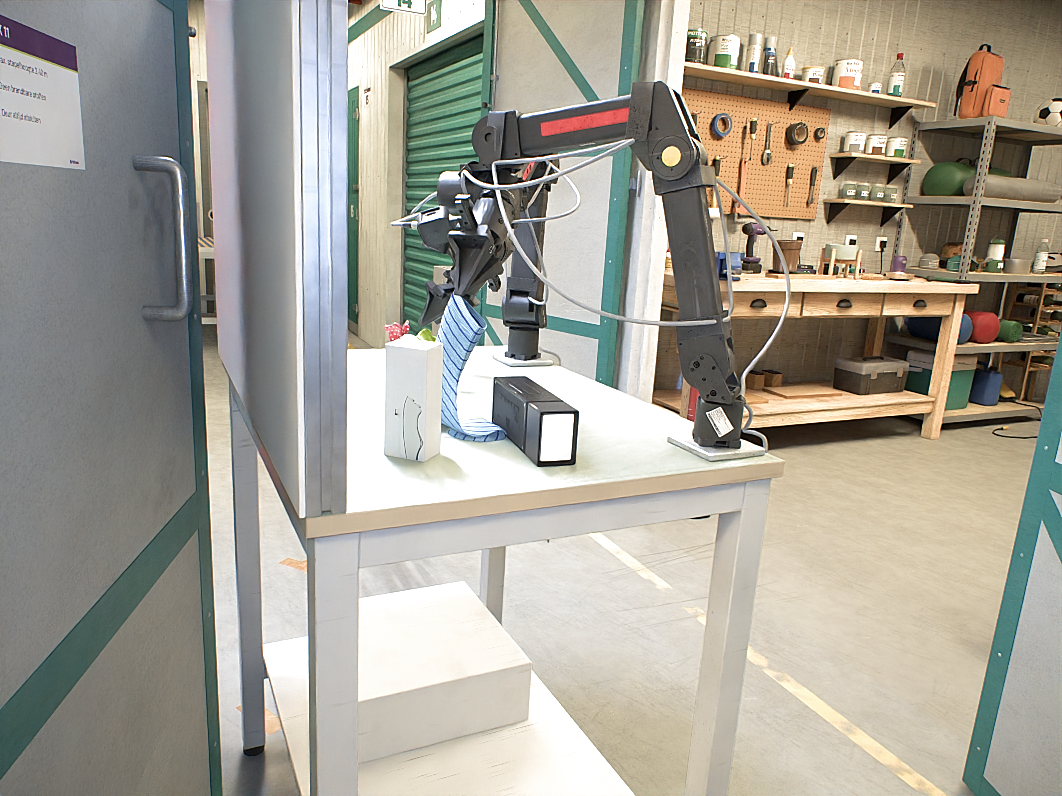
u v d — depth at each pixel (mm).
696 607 2382
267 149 783
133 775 873
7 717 610
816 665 2104
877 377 4412
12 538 611
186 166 981
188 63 977
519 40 3019
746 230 4012
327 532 748
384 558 793
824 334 4738
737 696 1084
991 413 4828
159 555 929
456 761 1324
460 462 921
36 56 623
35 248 632
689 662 2083
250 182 914
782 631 2270
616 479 893
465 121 4617
